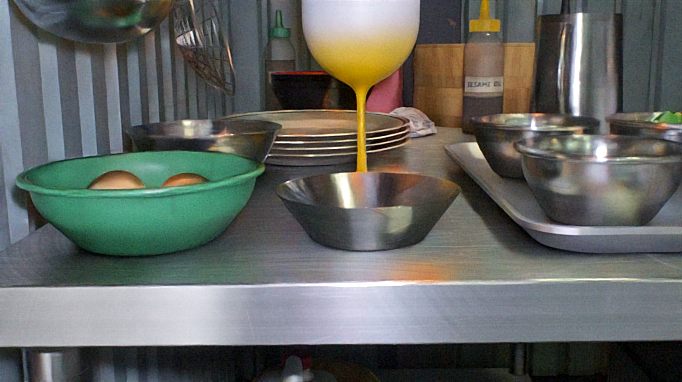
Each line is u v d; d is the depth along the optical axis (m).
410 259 0.458
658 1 1.651
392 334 0.422
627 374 1.301
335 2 0.602
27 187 0.445
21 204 0.597
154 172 0.578
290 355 1.067
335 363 1.573
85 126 0.762
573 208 0.509
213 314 0.419
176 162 0.580
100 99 0.821
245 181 0.472
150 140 0.619
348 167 0.812
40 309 0.419
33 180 0.494
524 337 0.422
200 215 0.456
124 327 0.421
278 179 0.742
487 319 0.420
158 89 1.033
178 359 1.190
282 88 1.130
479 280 0.417
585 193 0.495
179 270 0.440
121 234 0.445
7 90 0.578
